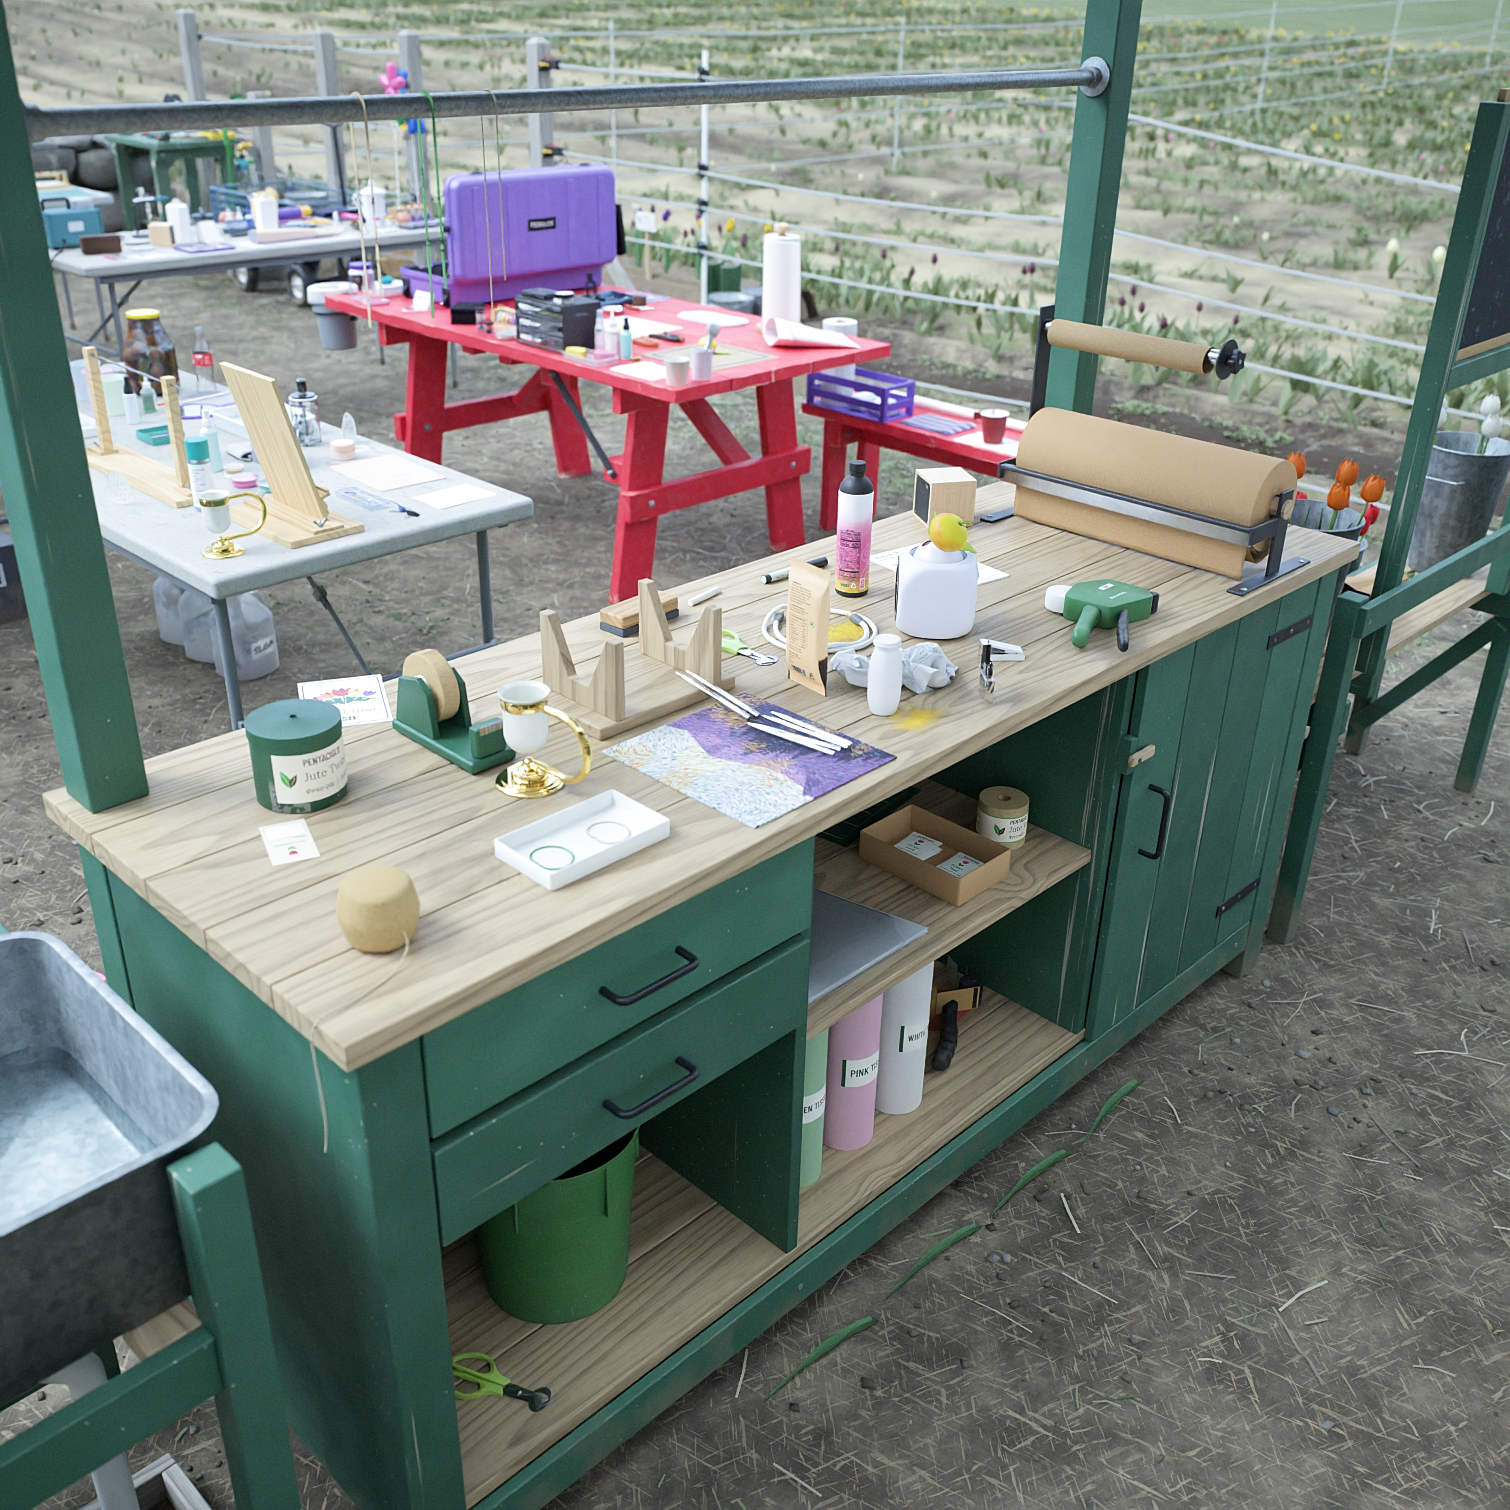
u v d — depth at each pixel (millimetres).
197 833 1673
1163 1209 2433
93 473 3409
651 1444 2024
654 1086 1728
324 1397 1779
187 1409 1433
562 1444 1862
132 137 9792
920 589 2166
